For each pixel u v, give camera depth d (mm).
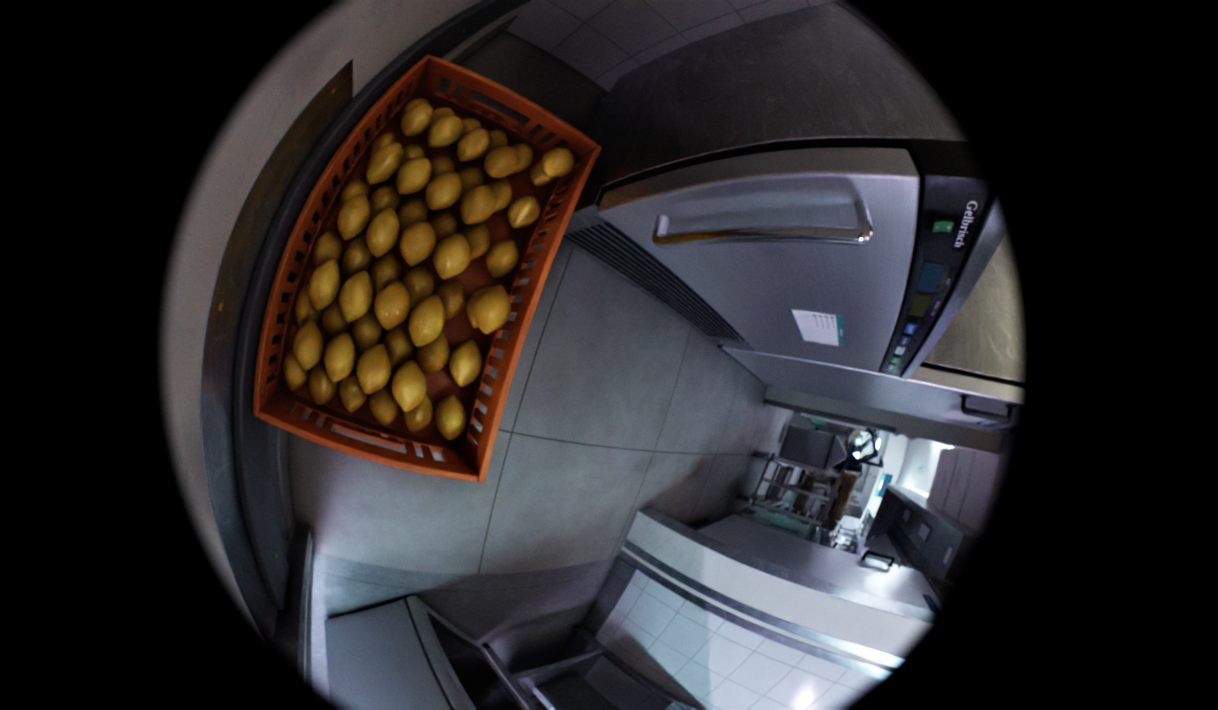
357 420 364
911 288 211
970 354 248
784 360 864
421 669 284
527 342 743
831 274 320
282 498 279
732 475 1742
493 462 719
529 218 475
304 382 280
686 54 412
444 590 625
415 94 302
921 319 239
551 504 850
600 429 930
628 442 1019
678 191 323
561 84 651
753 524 1361
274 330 210
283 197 146
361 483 492
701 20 326
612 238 561
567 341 815
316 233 262
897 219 145
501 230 498
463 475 387
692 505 1440
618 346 930
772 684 325
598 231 545
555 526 871
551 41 527
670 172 340
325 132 154
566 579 941
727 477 1687
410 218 348
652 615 854
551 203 504
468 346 452
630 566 1036
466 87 309
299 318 256
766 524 1669
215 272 70
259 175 82
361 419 377
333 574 384
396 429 421
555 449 835
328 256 274
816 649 317
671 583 876
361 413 377
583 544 964
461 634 608
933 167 65
